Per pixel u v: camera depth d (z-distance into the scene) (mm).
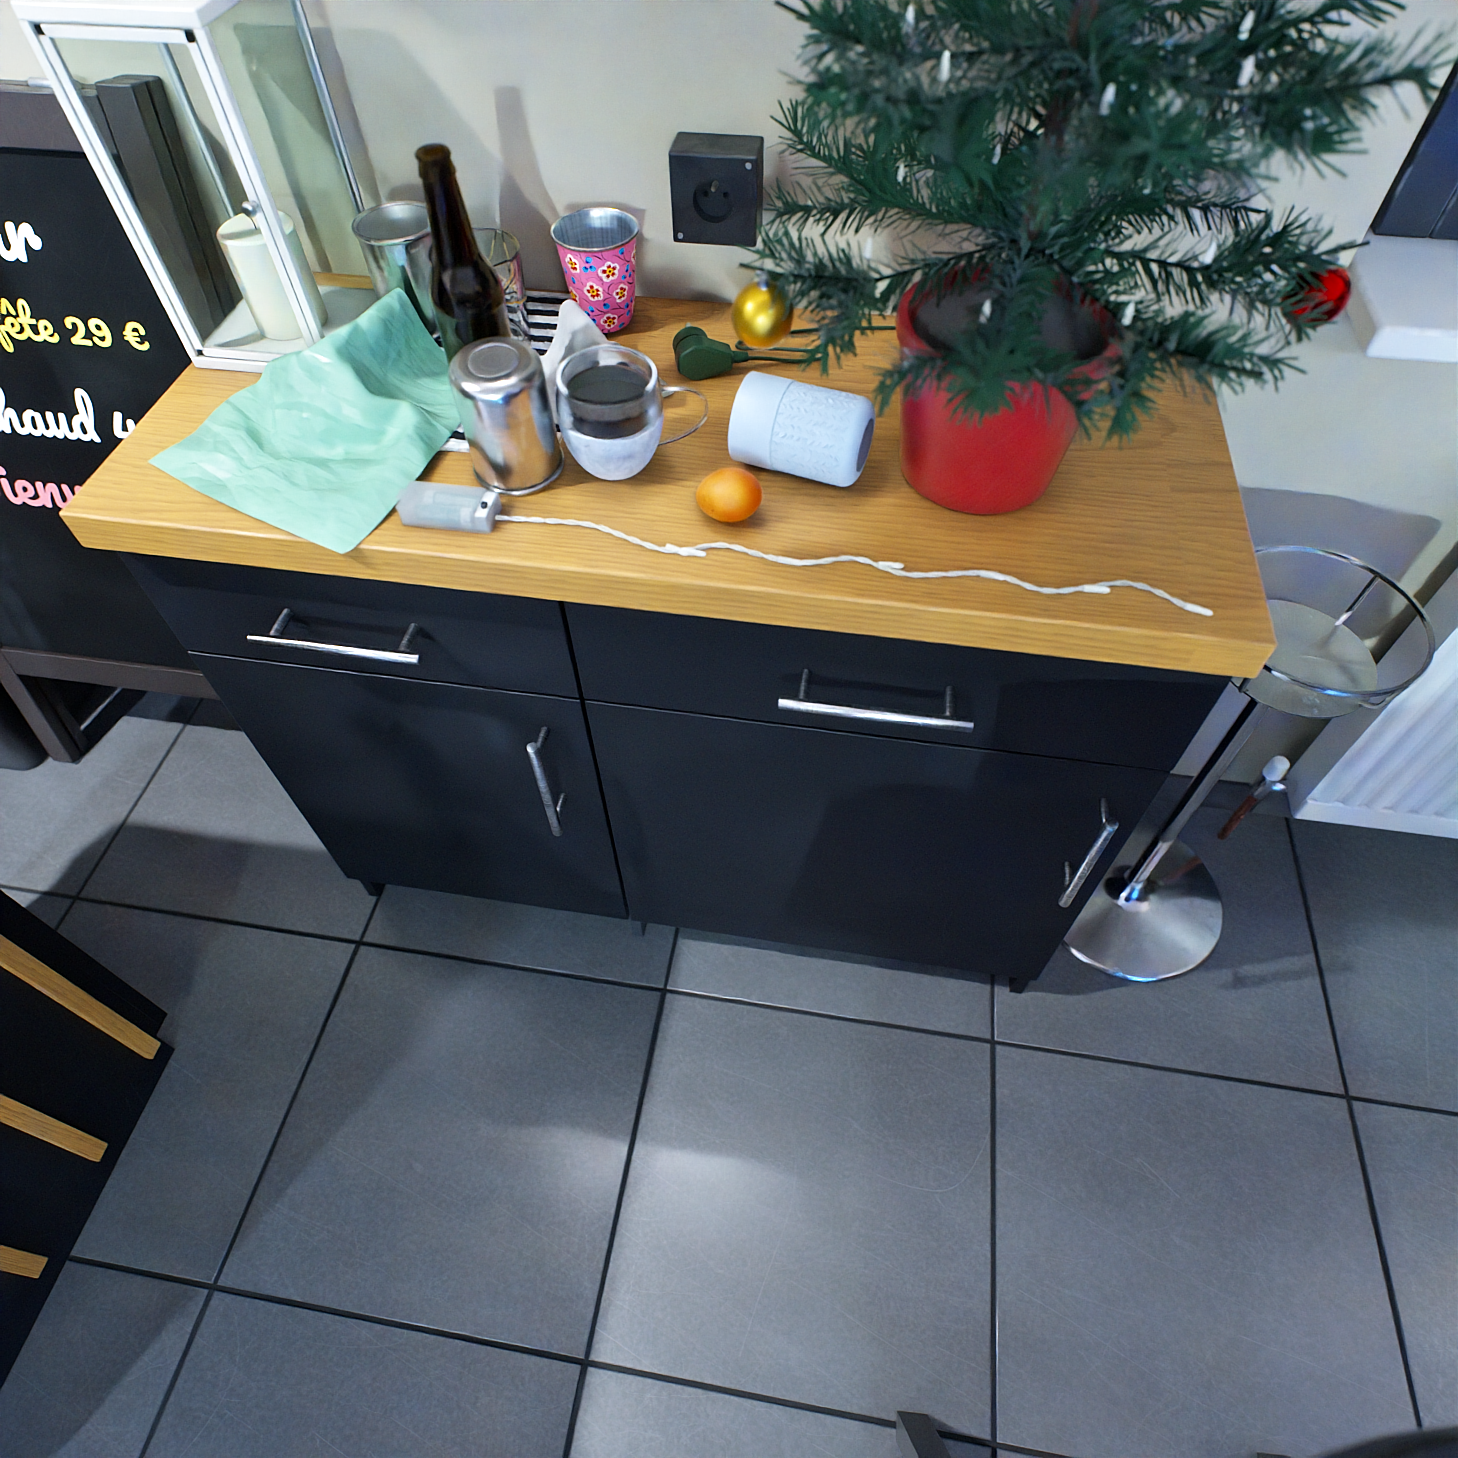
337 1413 1084
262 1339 1128
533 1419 1078
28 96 904
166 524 802
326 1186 1228
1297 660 1013
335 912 1462
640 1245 1182
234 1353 1120
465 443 855
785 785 1005
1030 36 592
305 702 1031
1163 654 729
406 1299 1151
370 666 958
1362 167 814
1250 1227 1185
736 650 846
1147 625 717
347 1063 1323
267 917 1459
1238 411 1008
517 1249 1182
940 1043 1328
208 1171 1241
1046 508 798
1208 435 854
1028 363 596
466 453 853
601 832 1154
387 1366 1110
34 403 1150
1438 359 824
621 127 886
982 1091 1288
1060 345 707
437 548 778
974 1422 1071
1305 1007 1352
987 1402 1082
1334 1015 1344
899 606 735
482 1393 1093
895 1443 1061
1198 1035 1330
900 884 1134
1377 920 1431
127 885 1495
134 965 1414
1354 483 1053
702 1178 1228
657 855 1177
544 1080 1305
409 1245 1186
